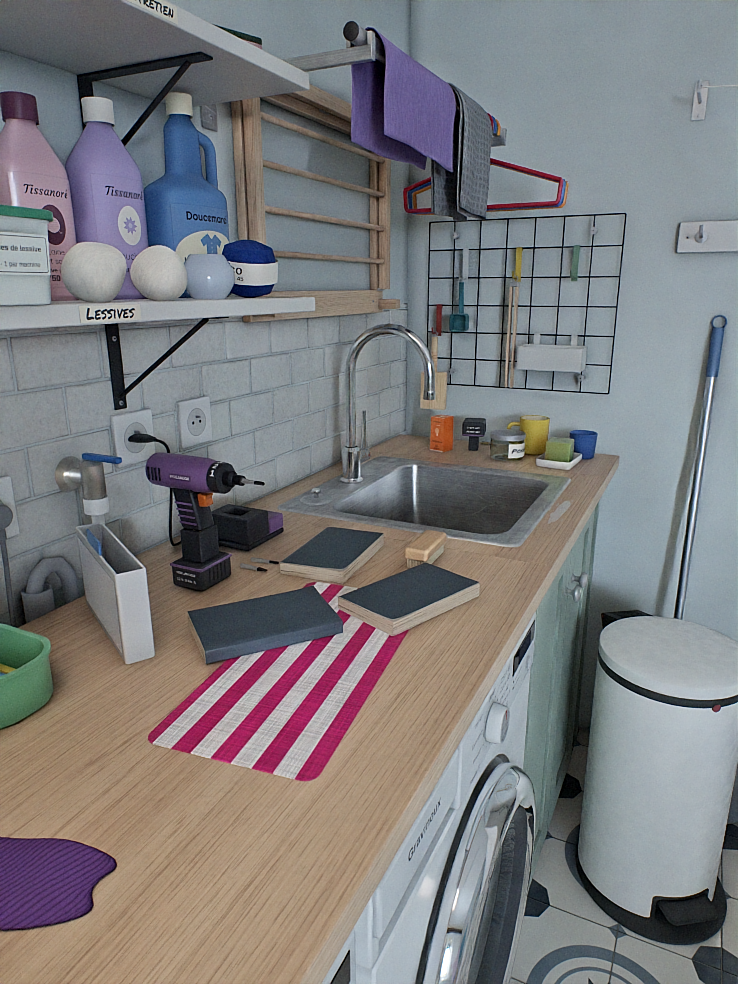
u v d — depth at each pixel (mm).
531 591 1013
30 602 941
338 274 1649
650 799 1404
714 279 1668
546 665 1343
